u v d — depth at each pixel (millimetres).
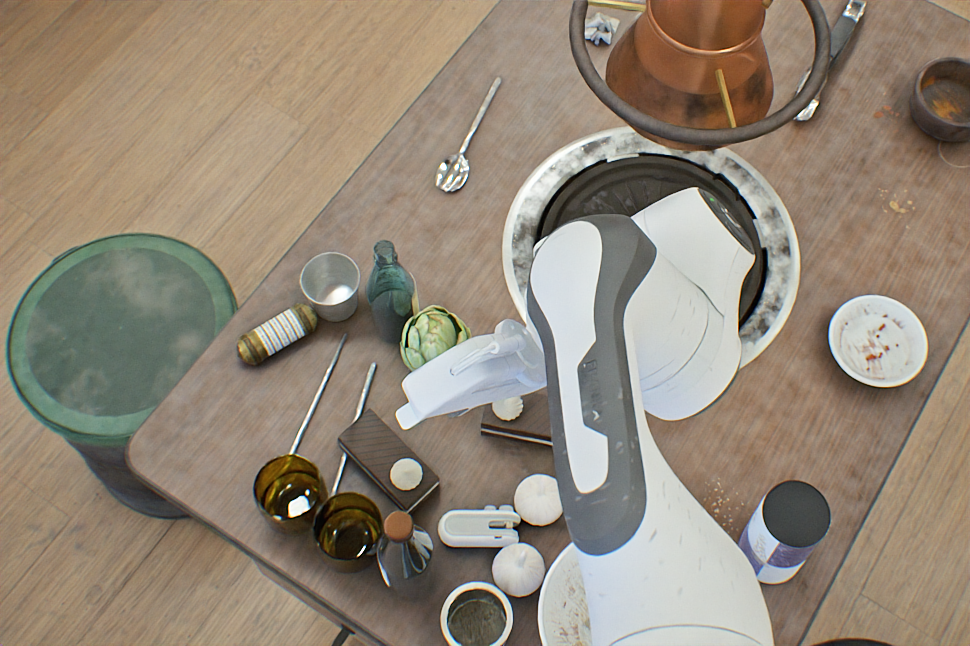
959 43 1926
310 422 1593
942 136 1811
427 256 1711
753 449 1604
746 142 1823
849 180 1800
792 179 1797
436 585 1505
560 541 1536
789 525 1397
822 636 2204
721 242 986
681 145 1341
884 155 1823
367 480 1561
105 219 2523
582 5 1319
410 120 1813
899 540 2291
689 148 1342
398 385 1622
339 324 1658
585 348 860
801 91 1281
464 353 1012
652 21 1266
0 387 2348
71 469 2281
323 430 1589
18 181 2554
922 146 1834
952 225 1773
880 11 1948
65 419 1867
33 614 2159
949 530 2304
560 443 837
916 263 1742
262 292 1674
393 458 1530
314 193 2574
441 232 1730
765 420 1623
